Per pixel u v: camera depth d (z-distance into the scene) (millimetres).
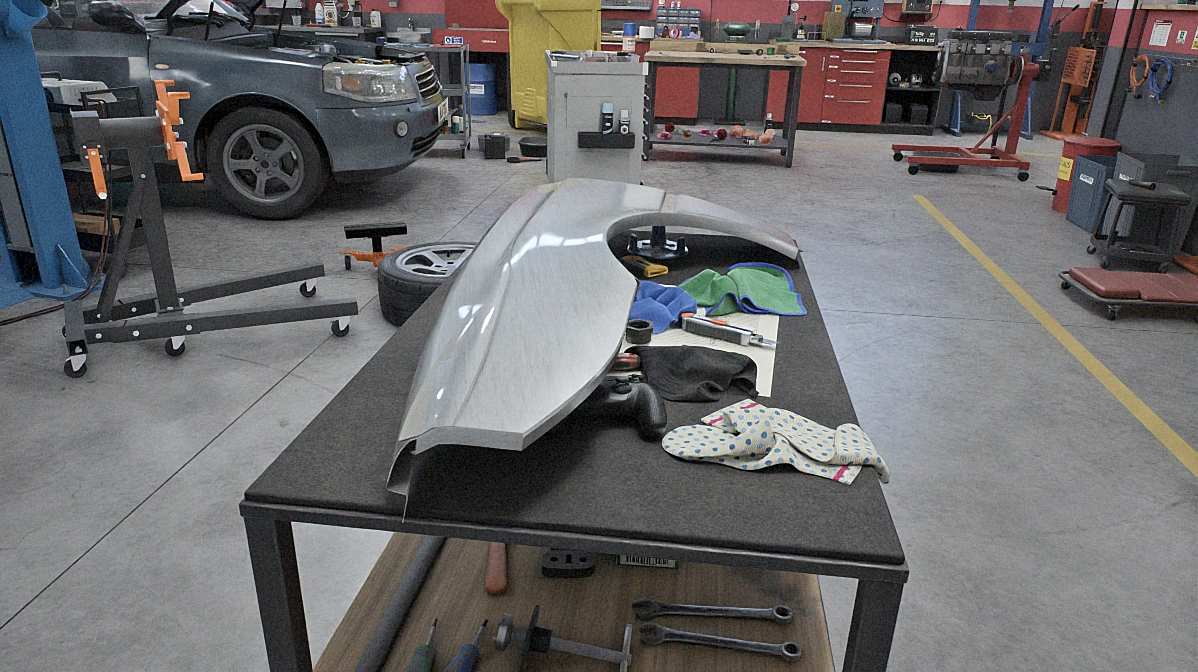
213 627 1791
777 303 1433
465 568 1273
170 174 4824
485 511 852
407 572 1245
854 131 8795
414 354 1216
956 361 3218
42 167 3553
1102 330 3564
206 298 3389
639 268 1589
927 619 1866
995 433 2684
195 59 4550
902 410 2821
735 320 1374
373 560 2014
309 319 3216
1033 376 3105
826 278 4144
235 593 1893
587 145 4608
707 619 1181
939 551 2099
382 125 4817
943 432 2682
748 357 1165
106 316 2998
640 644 1132
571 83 4558
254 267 4096
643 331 1256
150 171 2959
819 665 1104
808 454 949
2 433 2538
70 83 3692
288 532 916
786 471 938
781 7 8983
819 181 6368
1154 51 5223
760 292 1439
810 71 8567
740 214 1828
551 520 840
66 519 2139
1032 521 2230
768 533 828
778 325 1358
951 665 1738
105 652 1717
